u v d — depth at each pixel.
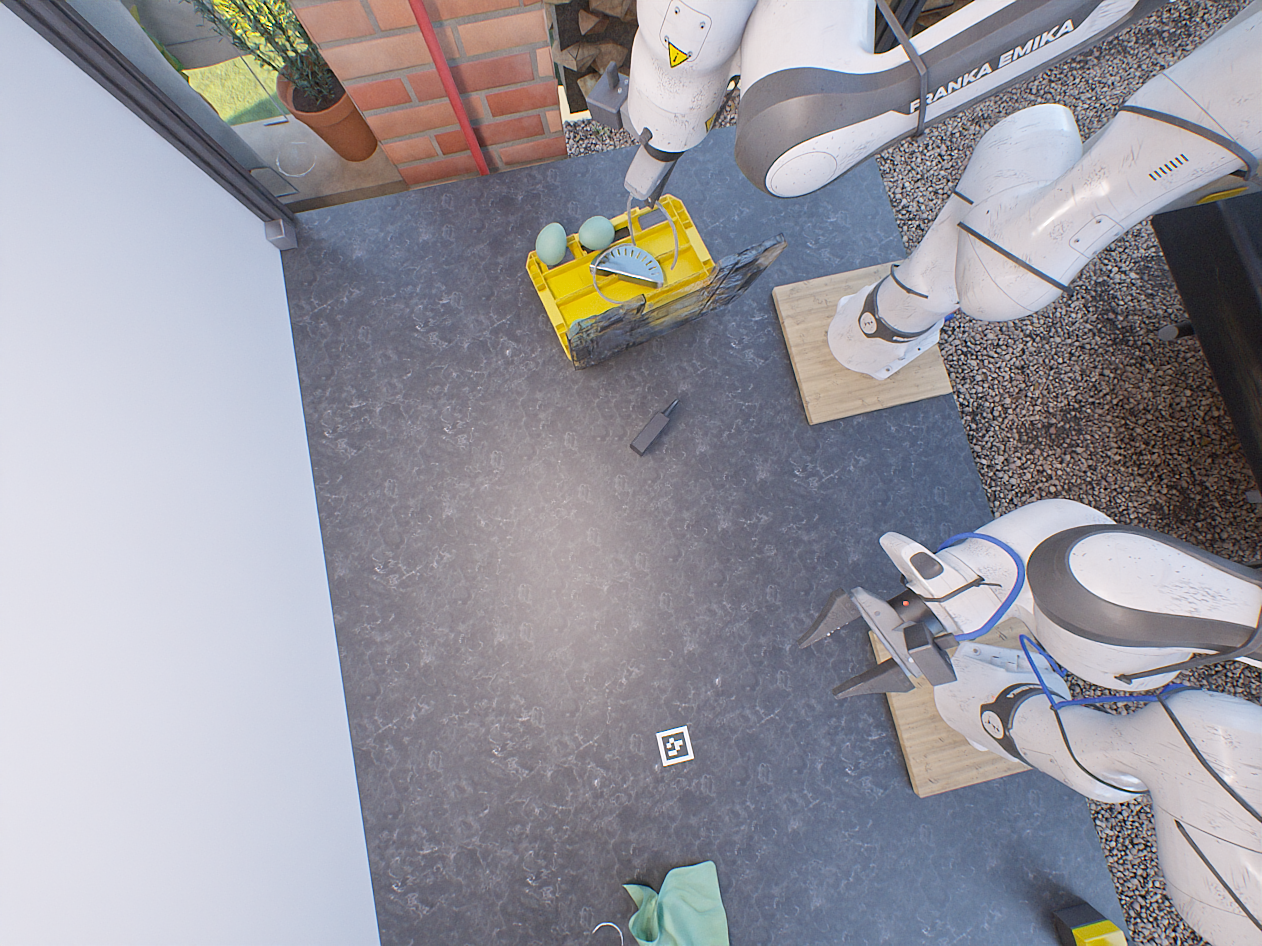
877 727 0.776
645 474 0.827
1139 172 0.388
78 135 0.542
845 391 0.831
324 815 0.676
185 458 0.584
